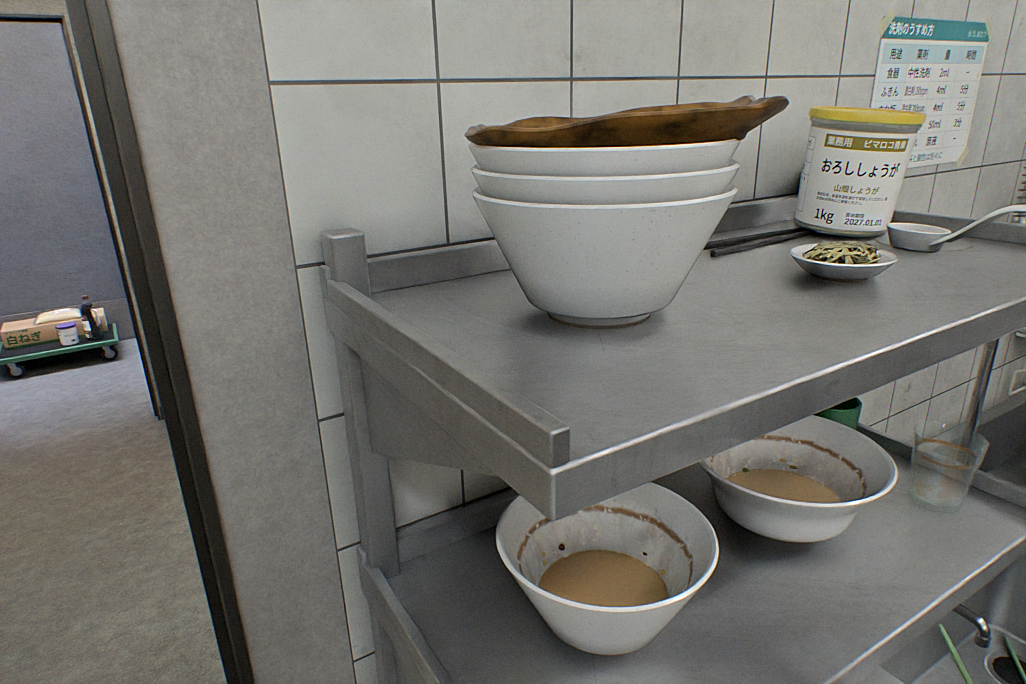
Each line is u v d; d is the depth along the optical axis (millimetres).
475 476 747
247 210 539
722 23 749
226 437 583
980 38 1034
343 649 719
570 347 454
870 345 442
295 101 535
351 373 591
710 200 420
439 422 411
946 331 475
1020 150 1214
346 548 683
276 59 518
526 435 317
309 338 598
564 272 446
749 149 832
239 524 613
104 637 2173
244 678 656
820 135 745
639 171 400
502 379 406
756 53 791
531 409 320
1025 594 1401
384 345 472
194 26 484
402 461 689
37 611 2295
